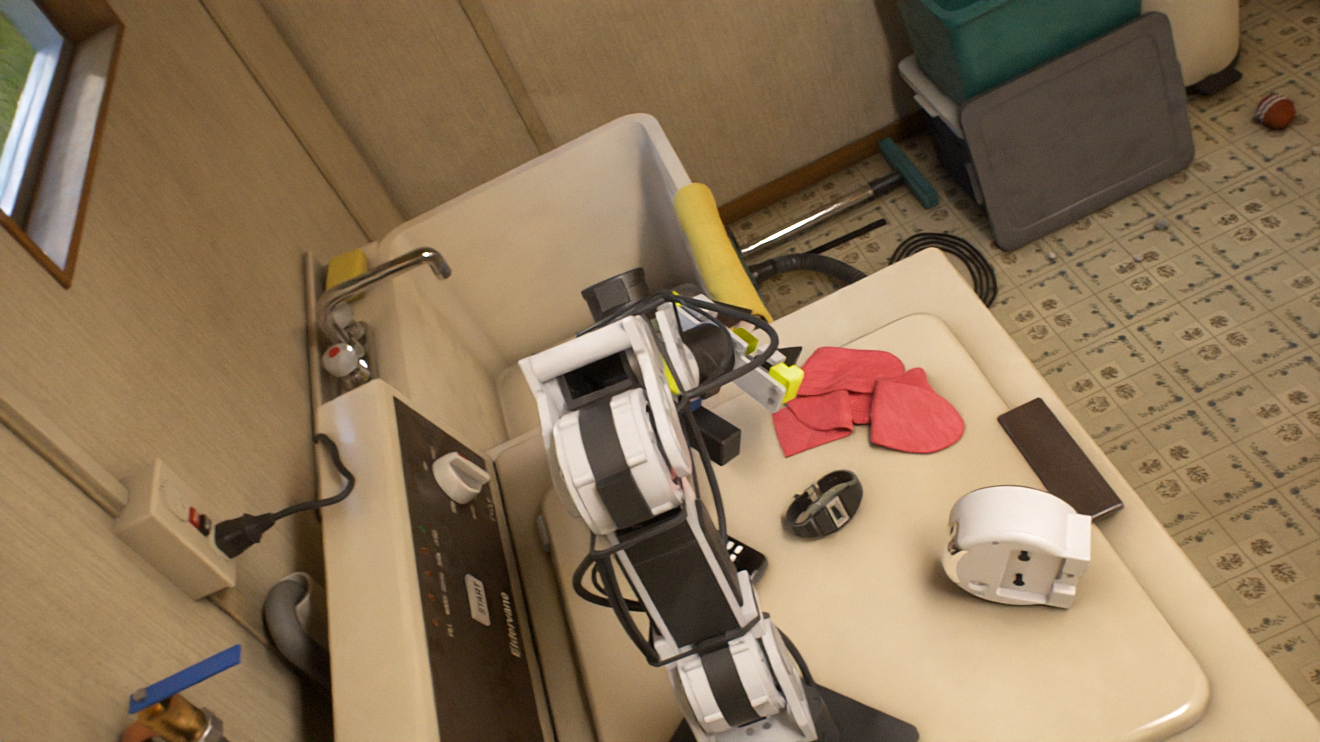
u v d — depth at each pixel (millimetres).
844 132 2836
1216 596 882
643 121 1753
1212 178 2438
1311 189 2324
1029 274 2440
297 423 1443
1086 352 2250
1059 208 2476
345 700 896
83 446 959
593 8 2461
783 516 1050
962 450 1029
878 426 1062
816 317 1236
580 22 2473
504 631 1045
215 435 1205
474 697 934
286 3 2284
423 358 1647
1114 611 880
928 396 1060
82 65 1403
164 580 984
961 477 1010
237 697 1012
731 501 1083
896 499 1019
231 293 1428
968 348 1132
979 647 899
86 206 1147
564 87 2559
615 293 940
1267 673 830
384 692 888
